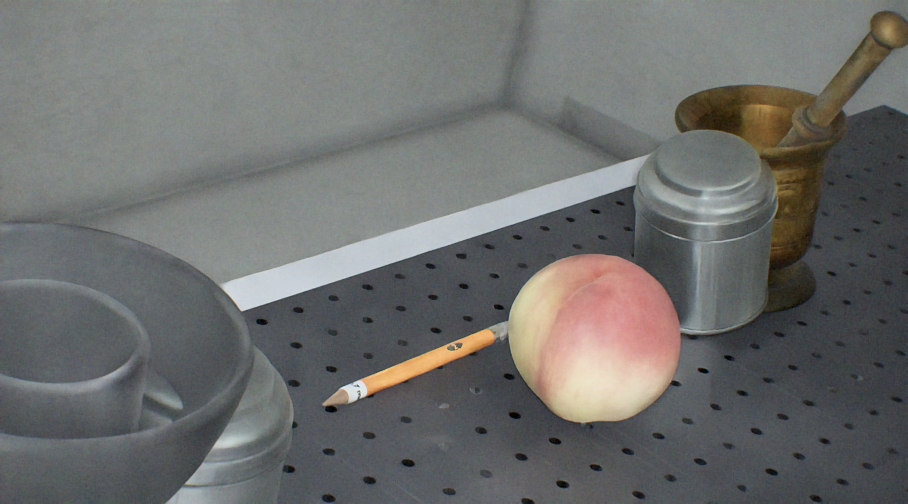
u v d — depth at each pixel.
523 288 0.836
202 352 0.621
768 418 0.877
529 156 3.121
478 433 0.811
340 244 2.668
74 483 0.532
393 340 0.873
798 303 0.974
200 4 2.578
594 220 1.049
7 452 0.519
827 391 0.914
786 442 0.859
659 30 3.061
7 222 0.630
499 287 0.947
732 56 2.976
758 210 0.899
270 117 2.814
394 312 0.899
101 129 2.537
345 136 2.986
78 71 2.453
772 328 0.967
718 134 0.926
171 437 0.540
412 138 3.090
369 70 2.956
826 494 0.823
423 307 0.910
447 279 0.943
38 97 2.417
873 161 1.231
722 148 0.915
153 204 2.665
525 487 0.779
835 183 1.180
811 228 0.966
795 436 0.866
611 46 3.135
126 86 2.537
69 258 0.639
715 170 0.900
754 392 0.898
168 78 2.596
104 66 2.486
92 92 2.491
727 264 0.909
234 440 0.625
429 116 3.149
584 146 3.213
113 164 2.588
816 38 2.865
